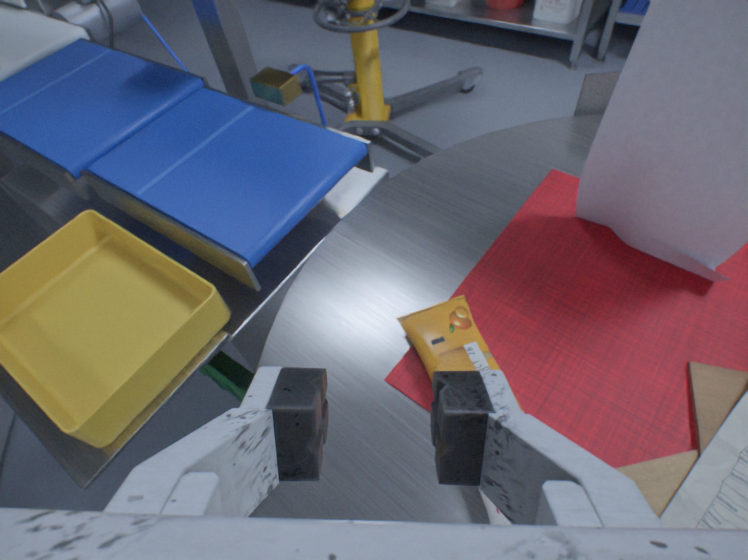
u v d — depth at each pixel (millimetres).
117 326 522
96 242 606
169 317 521
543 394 361
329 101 2107
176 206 506
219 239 466
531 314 406
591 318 397
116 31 994
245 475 78
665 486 309
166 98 653
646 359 368
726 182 328
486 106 1939
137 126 626
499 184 514
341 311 434
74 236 578
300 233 635
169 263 517
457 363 358
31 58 806
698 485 303
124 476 1154
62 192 761
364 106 1780
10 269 530
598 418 345
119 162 572
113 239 612
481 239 468
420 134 1874
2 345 519
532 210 482
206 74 2411
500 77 2063
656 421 338
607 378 362
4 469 1202
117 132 613
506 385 88
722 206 342
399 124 1933
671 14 284
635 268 422
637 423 339
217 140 576
